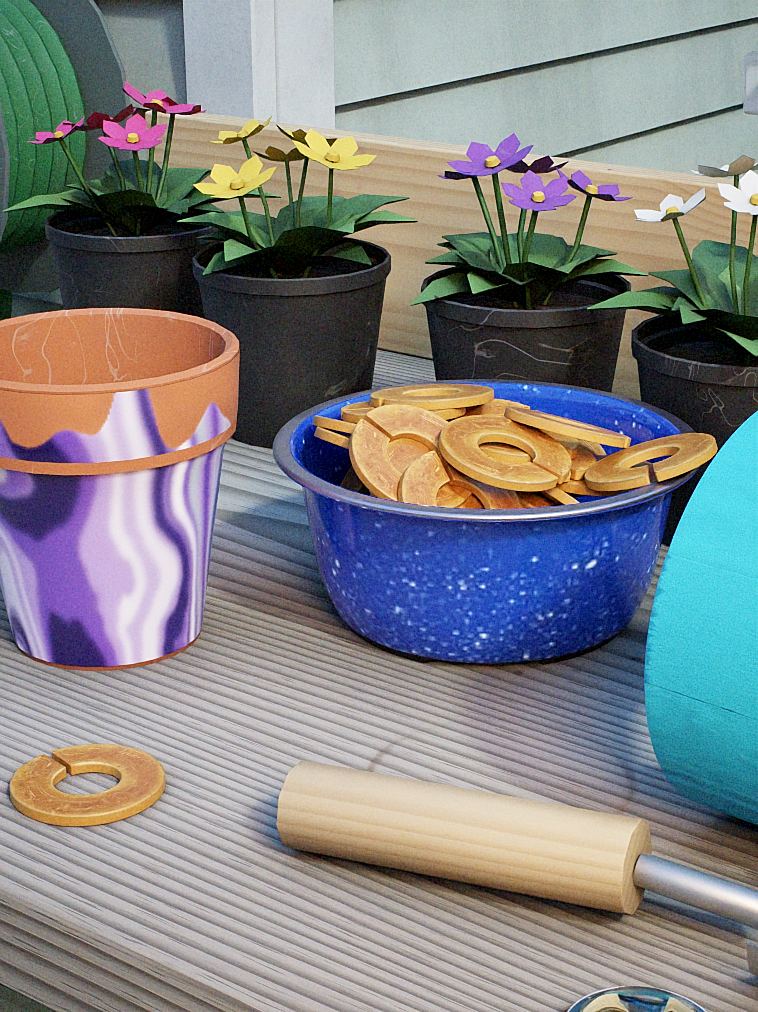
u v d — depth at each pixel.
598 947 0.564
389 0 2.109
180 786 0.655
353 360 0.970
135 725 0.697
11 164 1.913
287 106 1.984
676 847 0.616
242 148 1.163
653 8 2.531
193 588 0.747
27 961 0.598
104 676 0.735
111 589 0.723
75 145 1.977
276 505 0.904
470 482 0.735
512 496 0.740
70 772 0.662
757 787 0.572
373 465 0.728
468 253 0.932
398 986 0.547
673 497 0.839
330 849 0.599
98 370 0.786
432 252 1.100
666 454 0.749
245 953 0.563
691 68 2.647
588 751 0.676
